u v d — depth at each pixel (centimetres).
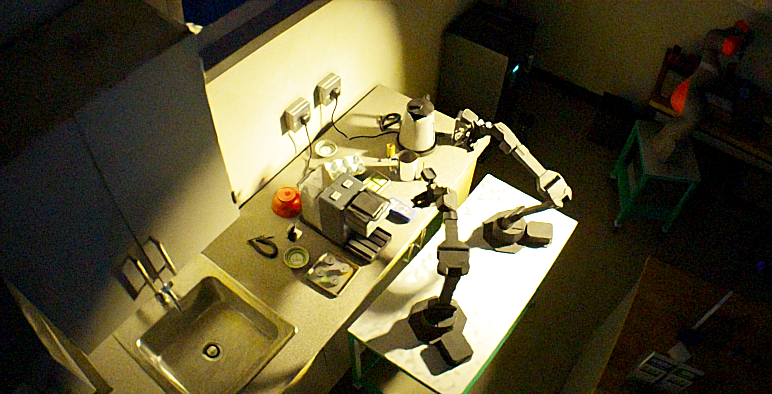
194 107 105.3
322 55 211.2
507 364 238.2
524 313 262.9
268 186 207.9
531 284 191.1
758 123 283.2
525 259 200.4
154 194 102.7
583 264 289.3
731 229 309.2
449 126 244.4
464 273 145.9
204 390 149.9
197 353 161.2
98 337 96.6
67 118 75.7
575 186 337.8
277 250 184.6
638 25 350.9
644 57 360.7
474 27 316.5
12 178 67.2
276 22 178.6
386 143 233.0
